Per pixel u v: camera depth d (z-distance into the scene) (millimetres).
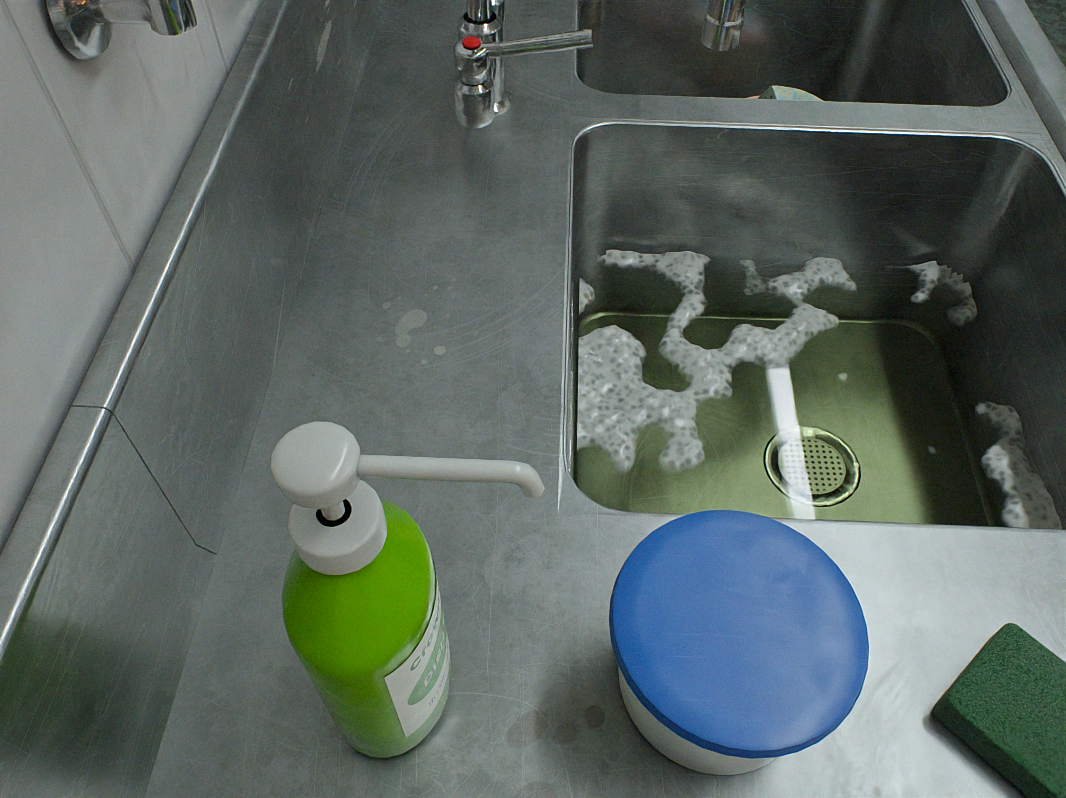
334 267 689
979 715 453
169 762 455
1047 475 764
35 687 360
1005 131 817
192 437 509
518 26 924
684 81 1298
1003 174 837
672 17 1223
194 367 508
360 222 724
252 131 588
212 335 533
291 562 374
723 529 450
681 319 872
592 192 875
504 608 511
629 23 1232
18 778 351
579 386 810
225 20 591
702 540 446
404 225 722
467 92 727
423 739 464
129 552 438
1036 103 841
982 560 535
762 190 873
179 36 522
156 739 459
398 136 799
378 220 725
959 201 873
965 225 891
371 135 799
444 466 303
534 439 587
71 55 408
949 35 1002
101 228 441
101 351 434
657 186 874
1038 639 503
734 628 417
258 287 612
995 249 872
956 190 863
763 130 820
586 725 469
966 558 535
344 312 659
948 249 918
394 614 357
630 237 926
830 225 903
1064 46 2553
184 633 494
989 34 927
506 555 533
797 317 873
